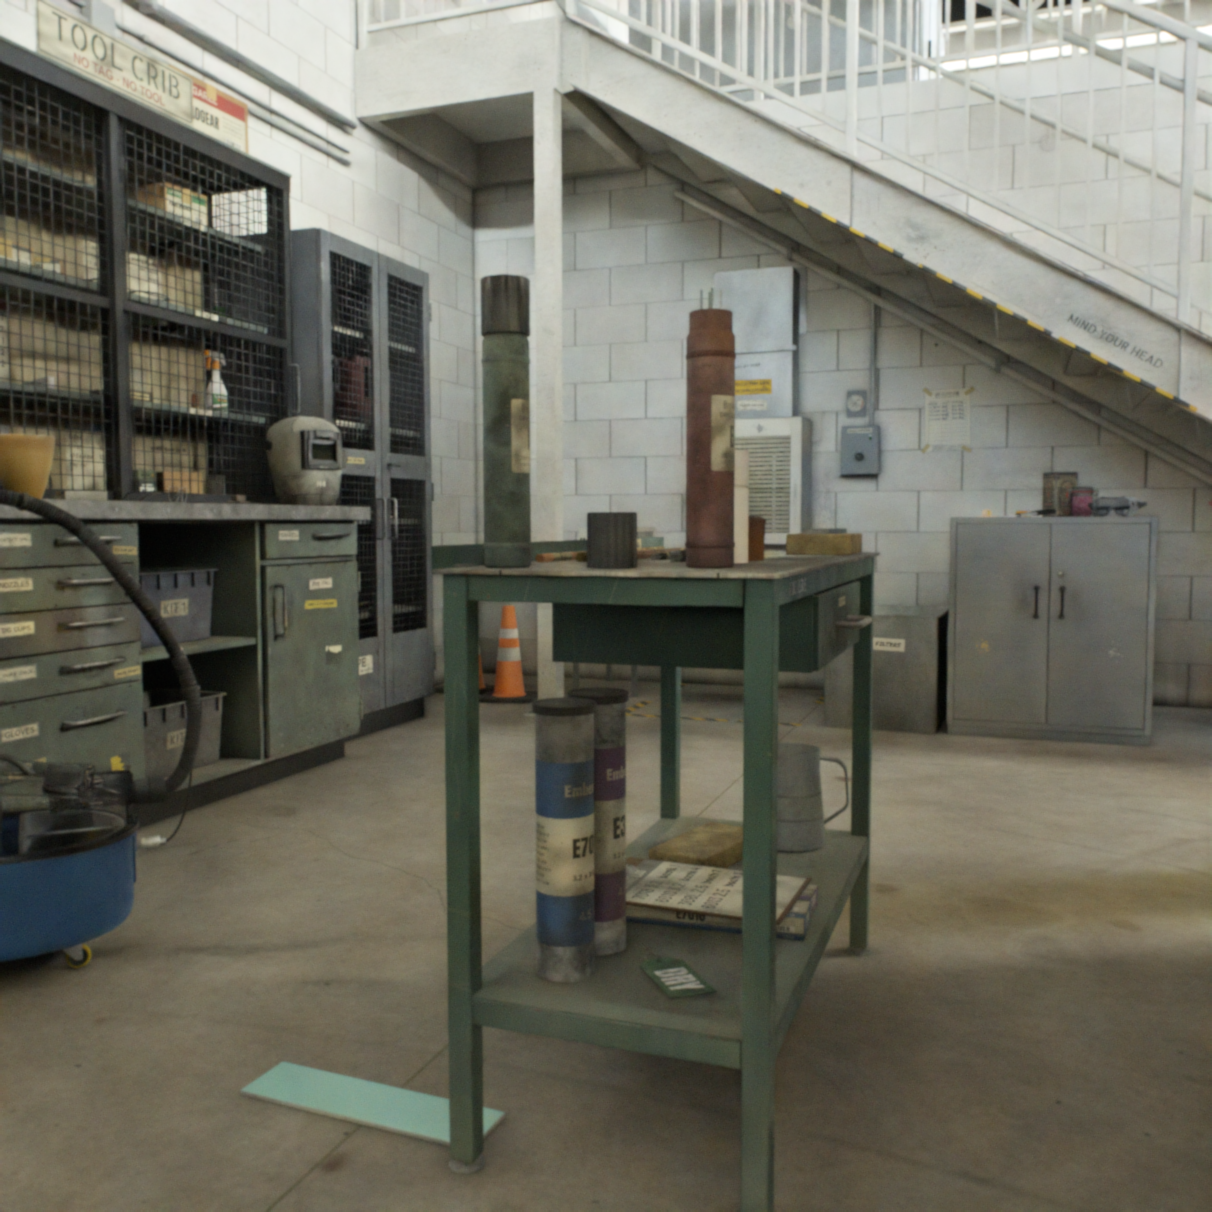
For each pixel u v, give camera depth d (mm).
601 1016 1412
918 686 4594
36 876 2046
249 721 3621
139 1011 1986
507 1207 1414
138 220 3674
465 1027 1477
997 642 4481
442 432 6037
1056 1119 1619
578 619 1684
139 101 3389
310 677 3824
